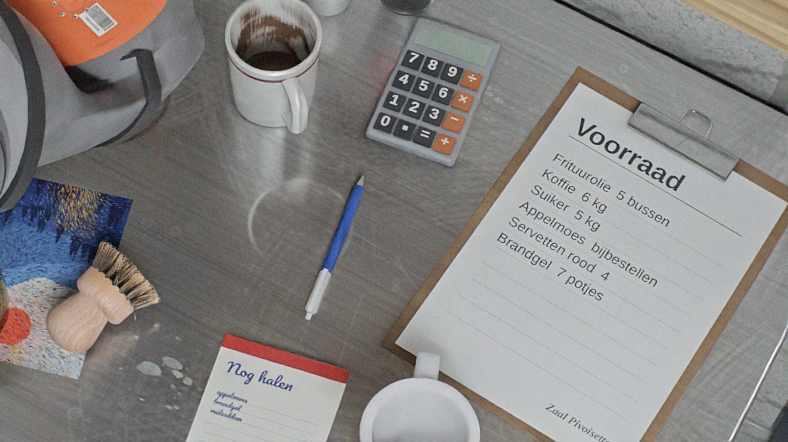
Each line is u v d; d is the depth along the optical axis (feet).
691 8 5.793
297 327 5.521
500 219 5.678
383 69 5.900
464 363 5.477
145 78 4.226
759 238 5.684
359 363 5.481
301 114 5.542
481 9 6.007
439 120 5.781
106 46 4.216
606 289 5.594
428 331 5.516
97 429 5.362
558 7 6.022
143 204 5.670
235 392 5.398
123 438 5.354
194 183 5.707
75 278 5.556
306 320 5.532
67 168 5.712
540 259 5.627
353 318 5.540
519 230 5.665
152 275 5.573
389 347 5.495
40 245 5.597
